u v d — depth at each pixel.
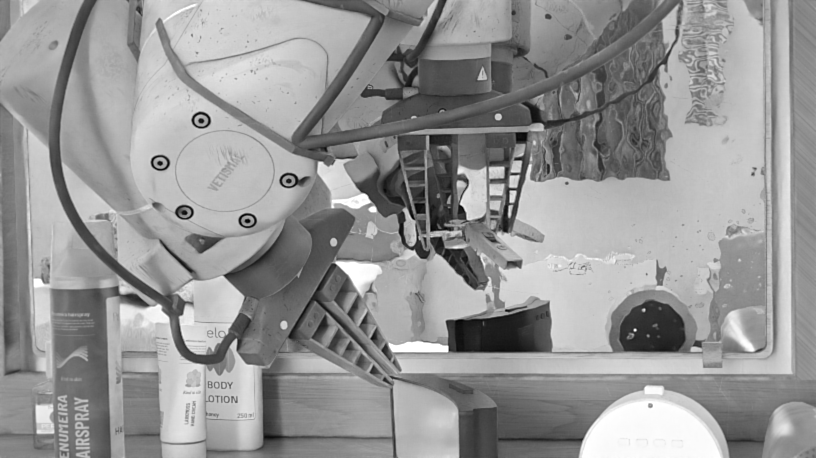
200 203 0.805
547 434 1.417
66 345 1.177
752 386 1.387
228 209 0.809
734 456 1.326
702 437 1.030
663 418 1.037
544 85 0.774
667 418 1.036
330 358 1.077
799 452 1.025
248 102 0.771
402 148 1.302
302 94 0.775
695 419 1.031
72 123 0.905
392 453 1.371
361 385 1.442
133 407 1.477
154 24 0.853
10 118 1.495
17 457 1.381
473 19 1.247
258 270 1.006
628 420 1.043
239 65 0.770
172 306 0.974
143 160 0.788
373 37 0.754
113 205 0.961
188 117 0.774
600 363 1.459
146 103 0.790
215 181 0.798
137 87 0.825
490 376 1.425
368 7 0.748
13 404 1.496
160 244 0.967
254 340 1.020
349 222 1.071
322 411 1.449
